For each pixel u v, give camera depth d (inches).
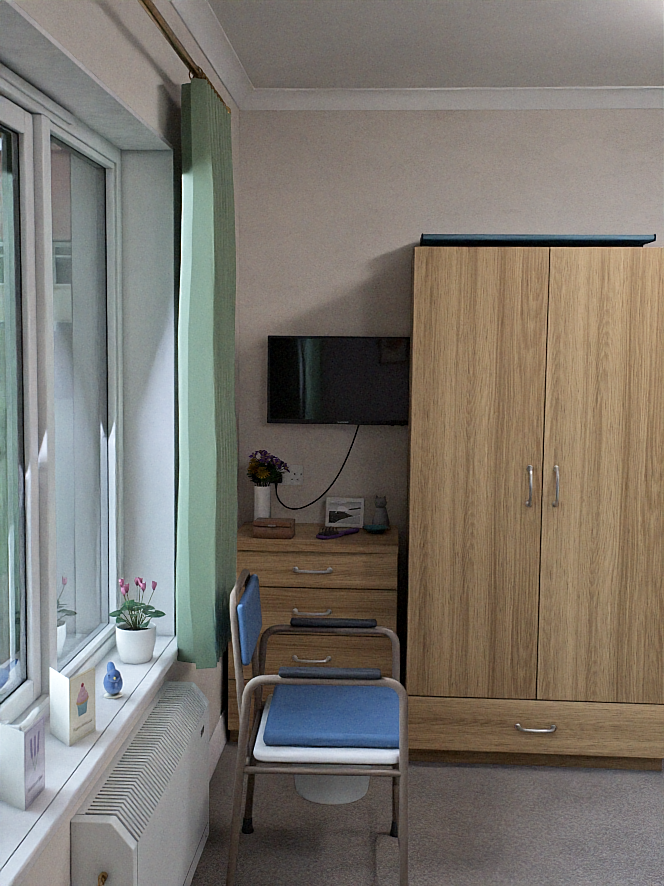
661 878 123.70
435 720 153.55
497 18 130.63
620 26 133.60
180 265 125.13
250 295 173.05
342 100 168.52
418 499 150.75
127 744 101.31
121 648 114.11
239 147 170.98
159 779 96.96
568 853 129.30
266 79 161.69
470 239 161.19
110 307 119.84
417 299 148.17
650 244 168.52
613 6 125.84
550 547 150.24
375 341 168.96
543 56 147.46
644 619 150.38
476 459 149.73
